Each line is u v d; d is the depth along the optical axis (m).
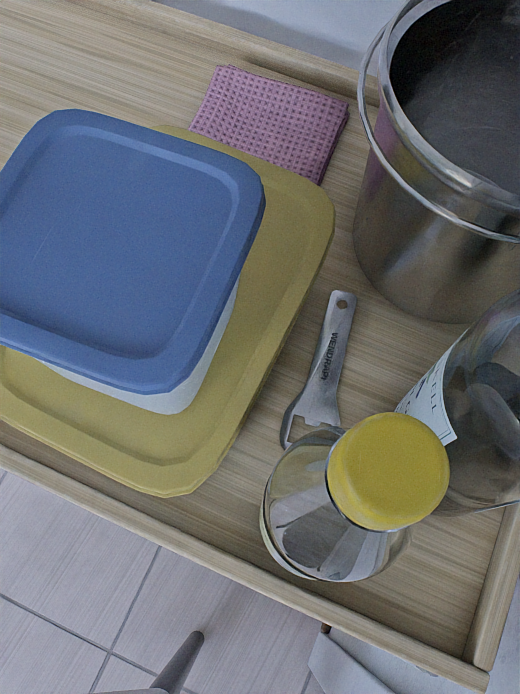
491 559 0.374
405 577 0.370
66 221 0.243
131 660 1.025
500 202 0.274
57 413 0.317
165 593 1.065
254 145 0.472
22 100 0.499
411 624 0.360
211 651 1.032
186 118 0.494
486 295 0.378
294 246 0.356
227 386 0.324
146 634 1.040
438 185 0.299
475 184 0.274
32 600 1.056
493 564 0.368
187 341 0.222
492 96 0.408
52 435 0.310
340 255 0.450
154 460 0.308
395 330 0.429
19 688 1.005
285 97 0.483
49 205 0.246
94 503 0.363
